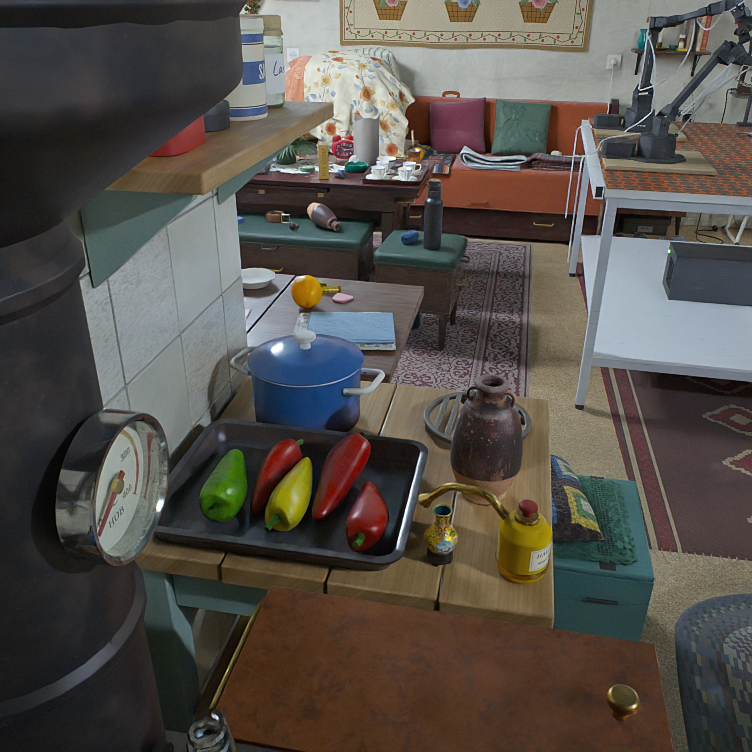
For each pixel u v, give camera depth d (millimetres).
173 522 896
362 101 4206
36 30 174
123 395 853
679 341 2695
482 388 874
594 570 1459
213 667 1240
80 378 311
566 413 2676
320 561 827
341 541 868
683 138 3060
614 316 2896
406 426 1104
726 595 1872
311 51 4837
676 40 4410
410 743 594
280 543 820
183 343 1000
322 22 4743
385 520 846
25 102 177
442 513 824
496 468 891
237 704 625
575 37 4496
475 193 4368
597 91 4618
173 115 223
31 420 287
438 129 4642
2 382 273
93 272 757
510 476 906
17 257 265
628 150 2651
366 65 4231
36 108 180
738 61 2483
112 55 192
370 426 1103
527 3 4465
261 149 767
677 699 1597
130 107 201
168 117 222
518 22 4519
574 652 677
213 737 387
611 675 655
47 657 330
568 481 1577
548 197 4296
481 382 882
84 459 295
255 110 882
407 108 4739
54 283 279
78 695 350
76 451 298
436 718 614
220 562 842
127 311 844
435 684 645
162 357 941
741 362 2547
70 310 299
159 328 926
